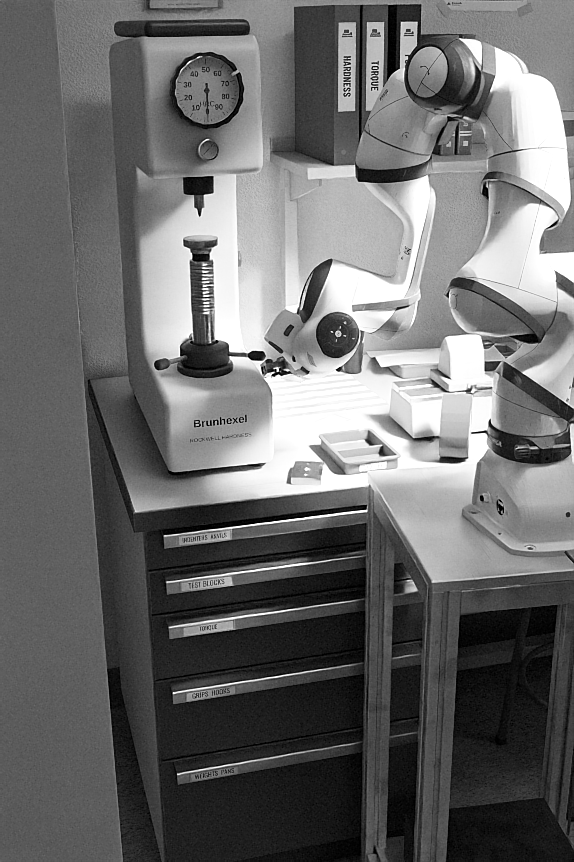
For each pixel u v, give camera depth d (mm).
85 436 493
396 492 1743
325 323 1716
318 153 2214
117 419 2186
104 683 537
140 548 1904
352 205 2486
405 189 1682
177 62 1708
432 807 1598
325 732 2068
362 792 2046
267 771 2057
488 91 1506
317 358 1748
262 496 1827
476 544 1568
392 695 2072
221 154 1767
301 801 2102
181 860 2077
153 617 1886
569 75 2513
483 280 1488
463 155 2265
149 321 2044
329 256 2513
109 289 2410
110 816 565
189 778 1976
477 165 2190
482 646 2664
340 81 2078
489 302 1486
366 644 1926
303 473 1882
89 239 2362
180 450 1876
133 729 2453
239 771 1999
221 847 2090
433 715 1542
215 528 1824
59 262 464
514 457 1578
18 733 536
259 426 1898
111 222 2362
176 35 1717
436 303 2621
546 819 1973
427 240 1741
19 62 434
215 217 2010
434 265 2586
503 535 1574
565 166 1514
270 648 1967
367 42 2067
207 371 1917
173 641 1912
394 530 1671
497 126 1510
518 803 2015
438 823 1611
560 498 1545
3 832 554
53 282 466
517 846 1910
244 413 1883
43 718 536
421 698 1565
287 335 1854
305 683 2012
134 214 1977
